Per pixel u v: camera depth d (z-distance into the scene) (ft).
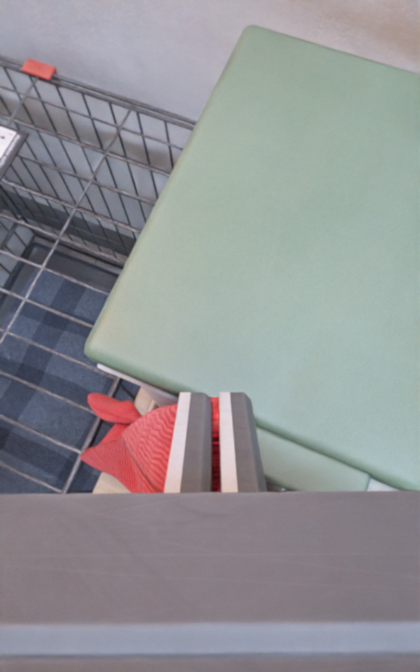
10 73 2.298
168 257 0.758
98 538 0.222
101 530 0.227
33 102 2.442
